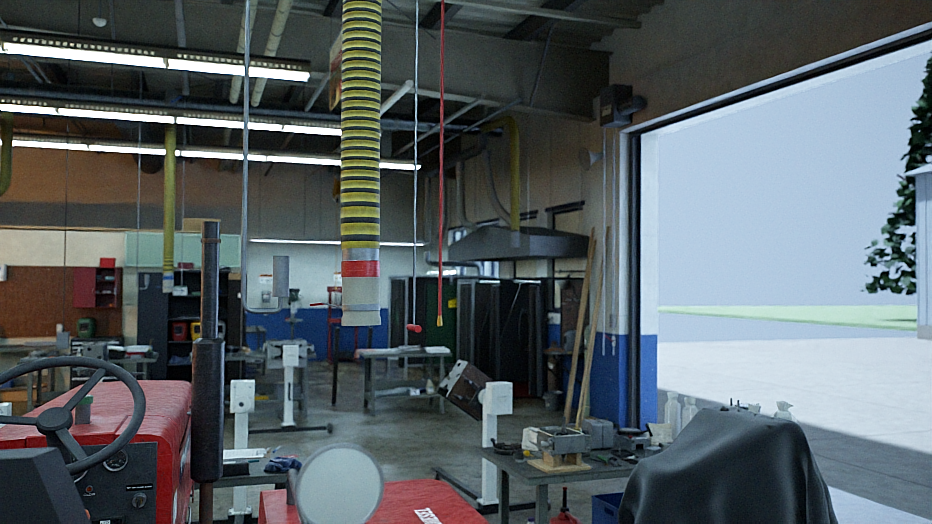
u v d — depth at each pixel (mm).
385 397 10310
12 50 6091
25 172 15114
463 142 15769
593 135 10012
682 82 8085
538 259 12137
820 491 2983
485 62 9540
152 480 2094
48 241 11356
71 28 7970
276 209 16741
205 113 8786
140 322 10953
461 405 5954
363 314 2298
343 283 2324
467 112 14828
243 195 2246
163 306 11174
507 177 13462
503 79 9618
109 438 2067
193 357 2604
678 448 3214
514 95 9665
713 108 7842
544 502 3964
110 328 11563
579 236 10377
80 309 11430
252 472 3904
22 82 9110
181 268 11591
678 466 3060
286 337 16755
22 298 11175
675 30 8728
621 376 9308
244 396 5451
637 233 9407
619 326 9314
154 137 13884
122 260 11691
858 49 5972
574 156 11048
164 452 2109
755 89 7242
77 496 1118
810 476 3006
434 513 1444
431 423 9682
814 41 6344
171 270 9157
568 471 3976
